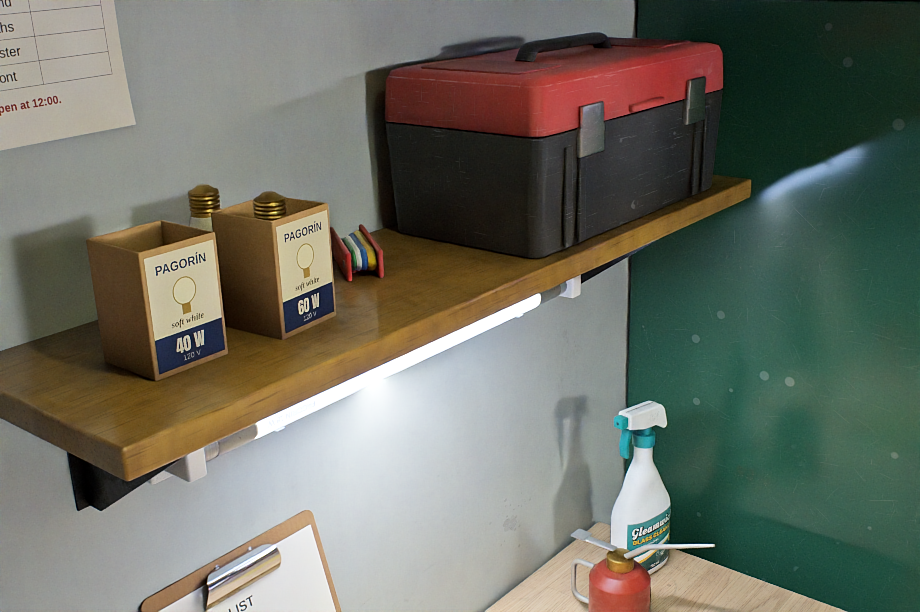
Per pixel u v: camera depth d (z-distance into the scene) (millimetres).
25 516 899
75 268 892
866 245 1391
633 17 1514
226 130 988
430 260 1054
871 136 1347
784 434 1548
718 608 1479
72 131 858
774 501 1591
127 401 746
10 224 839
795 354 1501
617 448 1733
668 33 1488
